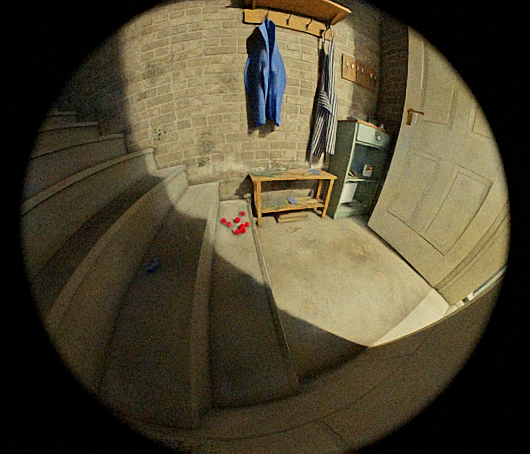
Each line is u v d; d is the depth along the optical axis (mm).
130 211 342
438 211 488
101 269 208
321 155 1083
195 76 547
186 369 163
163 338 205
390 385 84
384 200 908
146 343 184
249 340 354
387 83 603
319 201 1229
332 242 980
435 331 125
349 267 782
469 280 273
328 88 658
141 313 240
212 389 218
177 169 757
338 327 497
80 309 115
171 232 521
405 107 484
